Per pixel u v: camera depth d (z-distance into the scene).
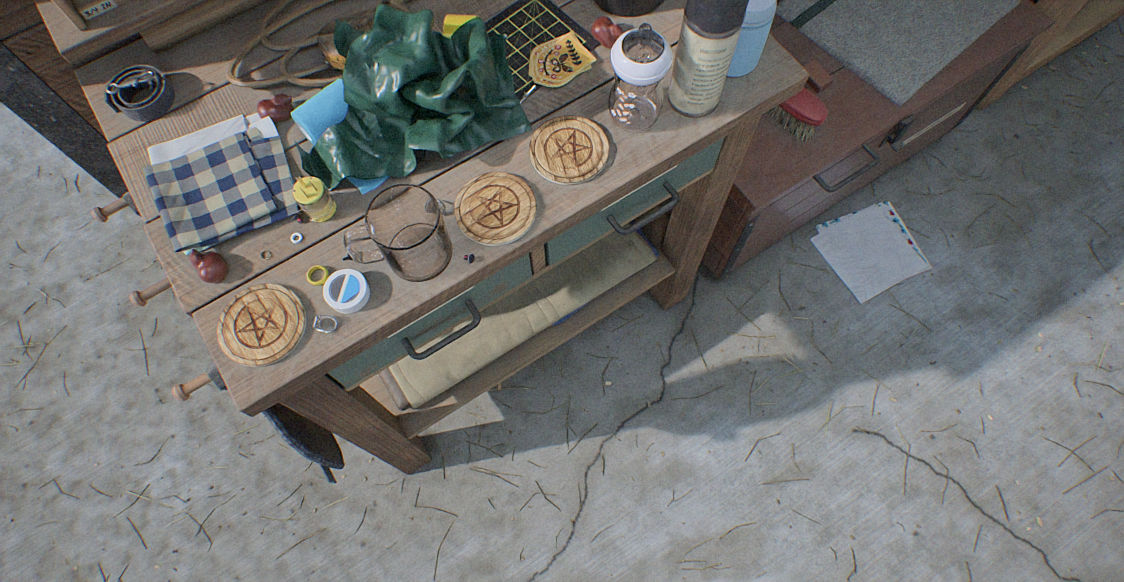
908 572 1.473
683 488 1.549
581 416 1.614
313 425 1.115
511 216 0.837
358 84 0.804
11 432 1.633
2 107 1.987
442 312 0.942
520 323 1.369
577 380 1.647
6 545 1.538
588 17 0.959
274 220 0.840
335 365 0.808
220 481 1.579
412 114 0.857
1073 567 1.469
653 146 0.879
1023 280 1.714
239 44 0.956
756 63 0.904
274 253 0.835
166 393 1.659
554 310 1.381
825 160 1.360
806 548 1.496
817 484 1.545
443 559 1.505
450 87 0.791
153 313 1.737
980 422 1.587
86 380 1.676
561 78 0.911
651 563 1.492
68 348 1.708
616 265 1.413
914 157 1.852
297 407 0.923
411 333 0.940
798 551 1.494
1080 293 1.697
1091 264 1.725
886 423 1.591
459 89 0.863
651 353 1.667
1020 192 1.805
